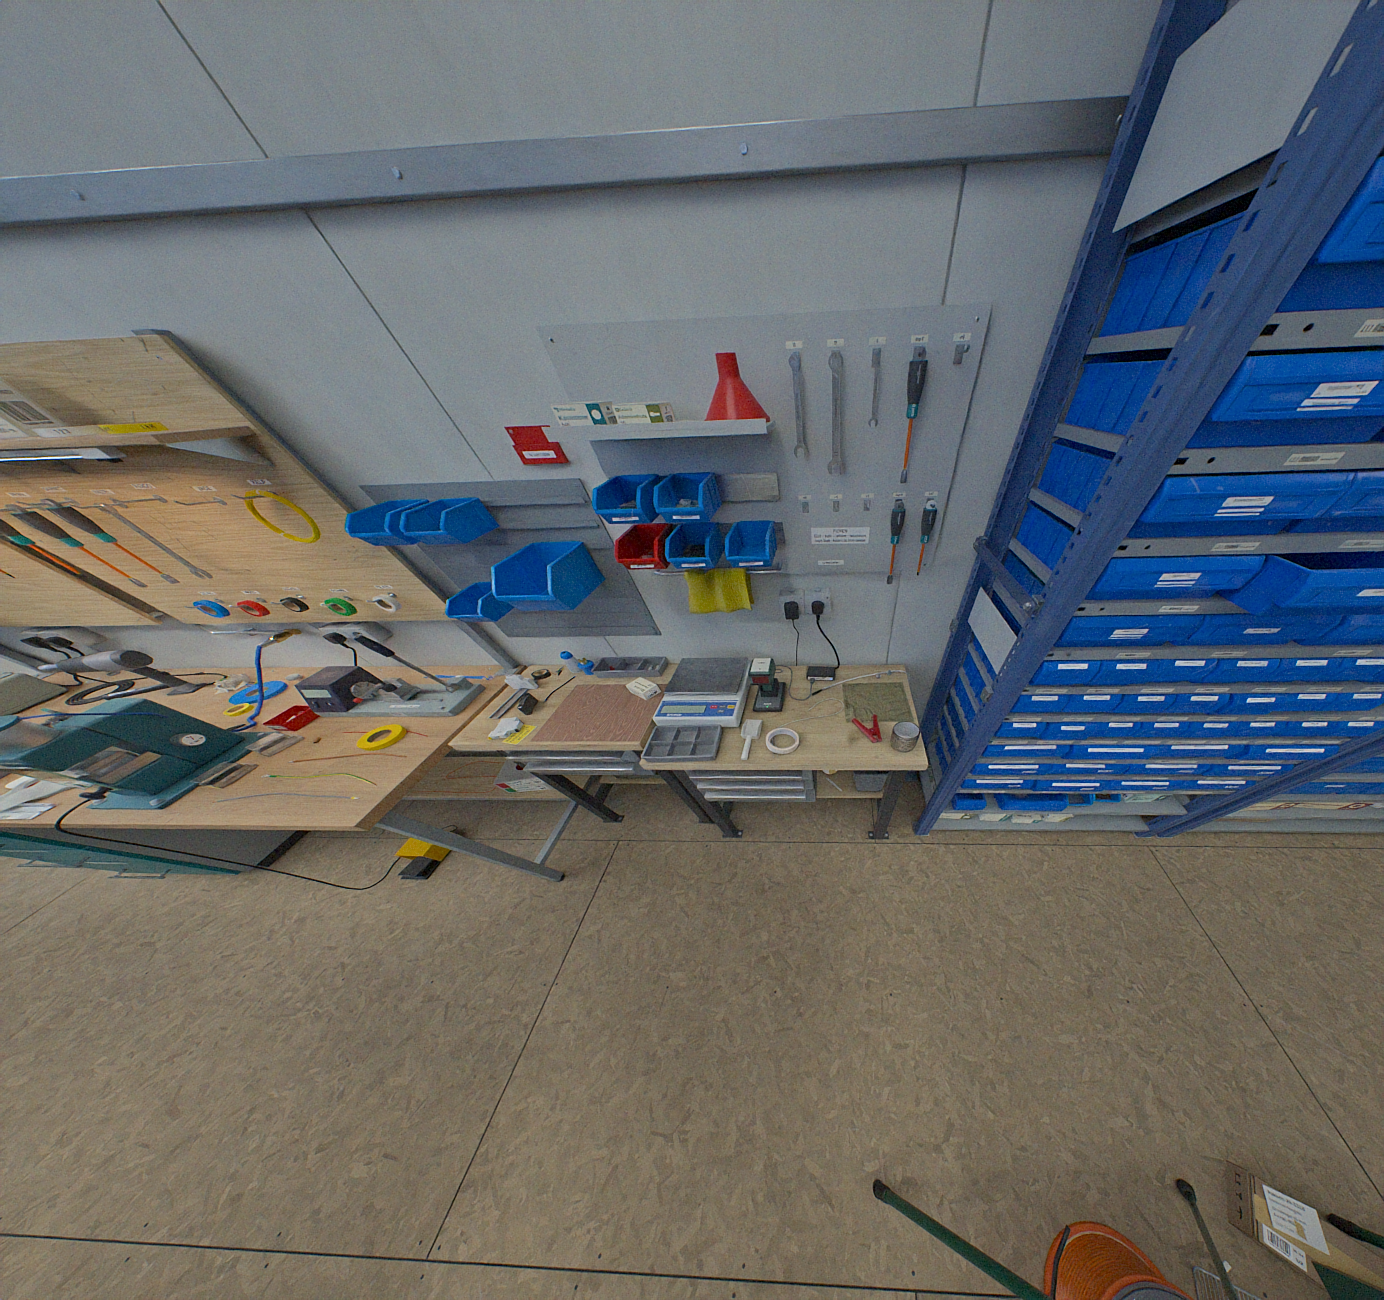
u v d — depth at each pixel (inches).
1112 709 33.86
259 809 36.38
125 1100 44.11
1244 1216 34.61
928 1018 47.32
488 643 49.03
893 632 47.54
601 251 22.62
